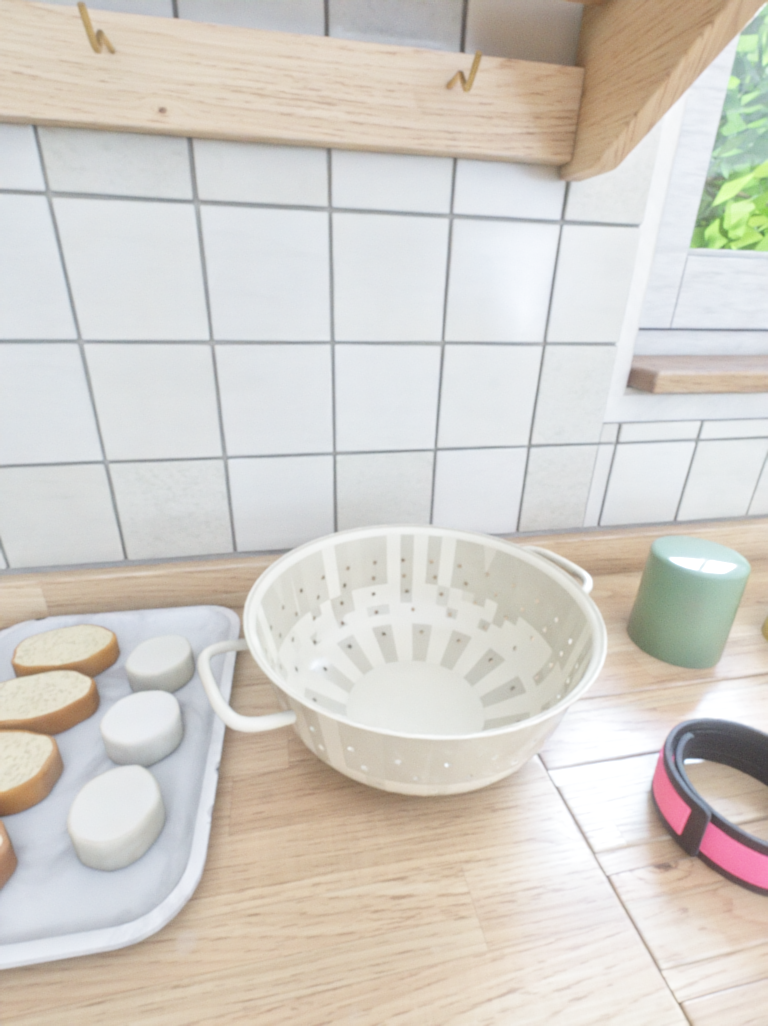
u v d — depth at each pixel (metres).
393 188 0.412
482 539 0.436
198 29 0.334
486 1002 0.236
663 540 0.470
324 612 0.428
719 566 0.427
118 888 0.274
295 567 0.399
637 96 0.336
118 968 0.244
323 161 0.395
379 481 0.515
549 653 0.380
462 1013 0.232
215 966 0.246
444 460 0.520
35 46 0.322
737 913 0.273
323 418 0.477
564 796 0.334
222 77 0.346
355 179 0.404
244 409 0.459
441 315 0.461
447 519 0.550
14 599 0.466
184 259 0.403
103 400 0.433
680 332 0.636
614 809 0.326
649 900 0.277
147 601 0.494
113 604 0.488
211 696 0.271
